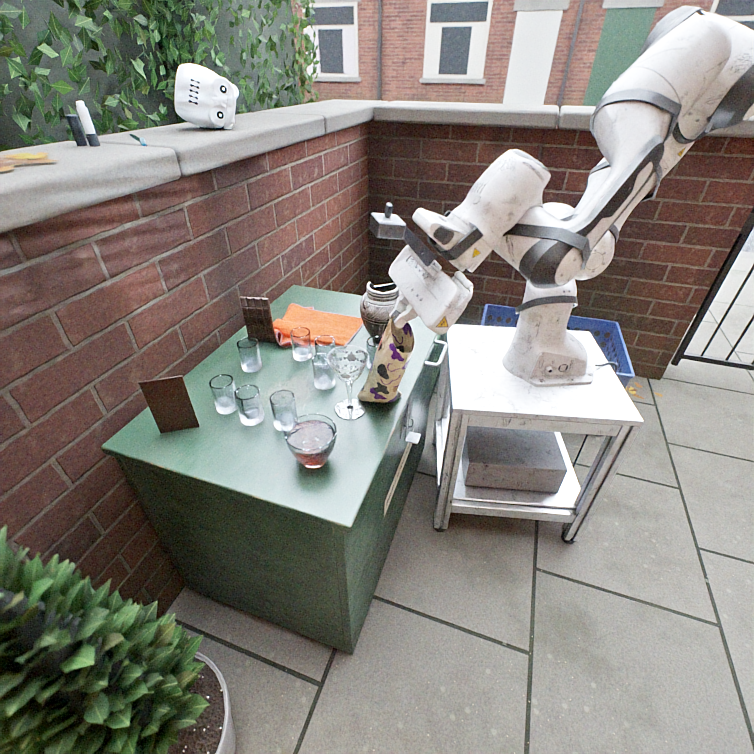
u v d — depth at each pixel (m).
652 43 0.638
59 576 0.481
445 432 1.382
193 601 1.089
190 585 1.070
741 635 1.028
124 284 0.759
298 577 0.814
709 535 1.247
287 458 0.721
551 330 0.959
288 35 1.646
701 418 1.660
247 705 0.913
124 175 0.689
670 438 1.570
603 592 1.111
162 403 0.732
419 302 0.663
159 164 0.749
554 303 0.916
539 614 1.066
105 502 0.819
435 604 1.085
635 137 0.588
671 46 0.577
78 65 0.927
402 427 0.956
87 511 0.784
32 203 0.569
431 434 1.583
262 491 0.665
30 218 0.571
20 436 0.641
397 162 1.701
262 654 0.992
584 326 1.722
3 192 0.536
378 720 0.893
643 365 1.844
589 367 1.063
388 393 0.773
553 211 0.880
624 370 1.469
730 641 1.018
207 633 1.028
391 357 0.694
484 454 1.170
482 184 0.608
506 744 0.862
